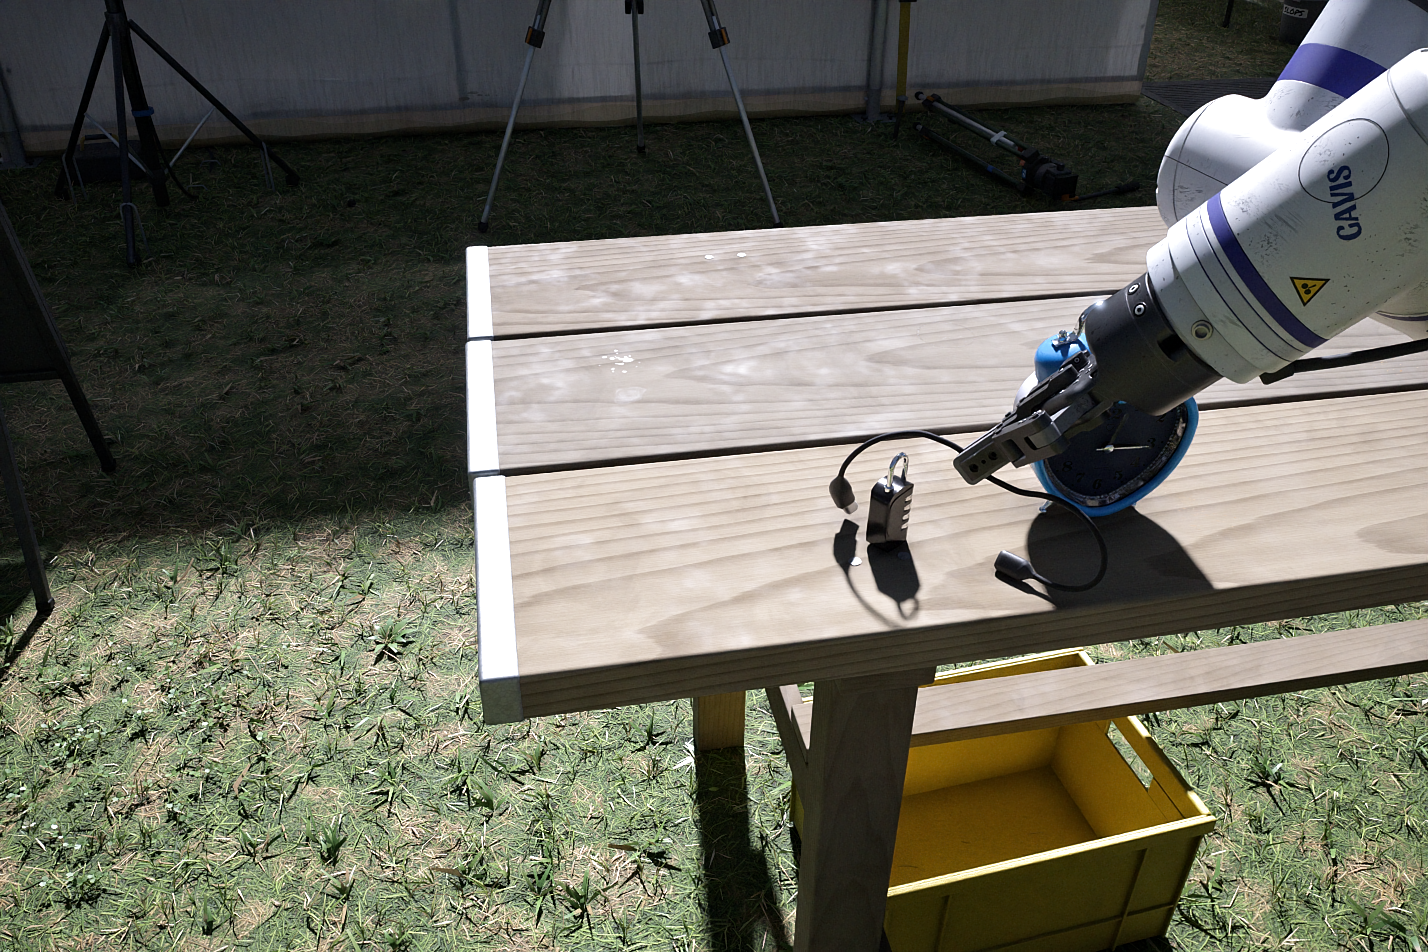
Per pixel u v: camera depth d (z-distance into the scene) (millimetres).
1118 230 1325
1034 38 4254
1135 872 1285
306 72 3848
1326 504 857
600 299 1153
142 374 2563
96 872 1423
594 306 1139
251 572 1967
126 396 2479
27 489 2174
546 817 1532
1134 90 4444
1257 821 1523
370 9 3779
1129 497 825
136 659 1770
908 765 1523
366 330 2755
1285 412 973
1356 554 805
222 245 3196
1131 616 768
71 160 3424
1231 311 595
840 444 936
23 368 2035
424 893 1416
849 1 4057
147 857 1468
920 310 1137
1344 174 550
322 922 1392
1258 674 1348
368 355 2646
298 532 2066
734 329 1098
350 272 3045
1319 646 1390
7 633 1807
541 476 881
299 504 2140
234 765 1602
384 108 3960
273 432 2356
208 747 1629
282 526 2081
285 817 1526
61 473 2222
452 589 1895
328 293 2932
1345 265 561
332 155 3847
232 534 2059
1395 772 1604
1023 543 814
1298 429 950
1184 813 1300
